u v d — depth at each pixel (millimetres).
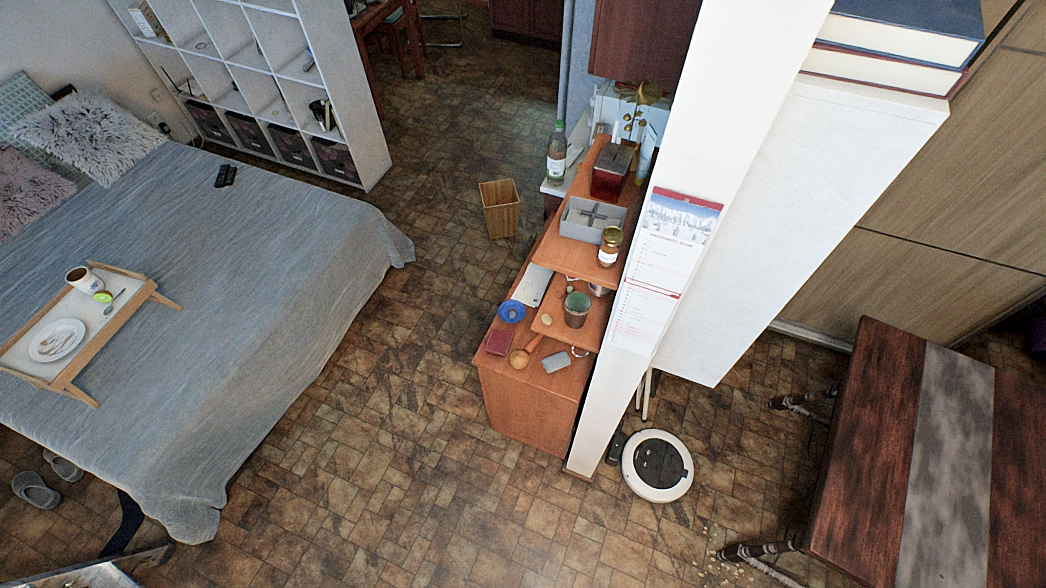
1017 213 1627
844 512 1321
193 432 1803
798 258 898
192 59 2887
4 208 2267
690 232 727
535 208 3125
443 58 4193
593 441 1685
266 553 1976
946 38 586
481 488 2121
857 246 1977
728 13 483
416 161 3399
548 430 1882
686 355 1312
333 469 2170
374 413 2323
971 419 1472
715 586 1904
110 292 1851
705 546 1986
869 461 1400
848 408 1494
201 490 1887
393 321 2626
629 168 1088
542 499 2094
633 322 978
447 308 2675
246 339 1964
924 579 1228
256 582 1917
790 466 2172
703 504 2080
